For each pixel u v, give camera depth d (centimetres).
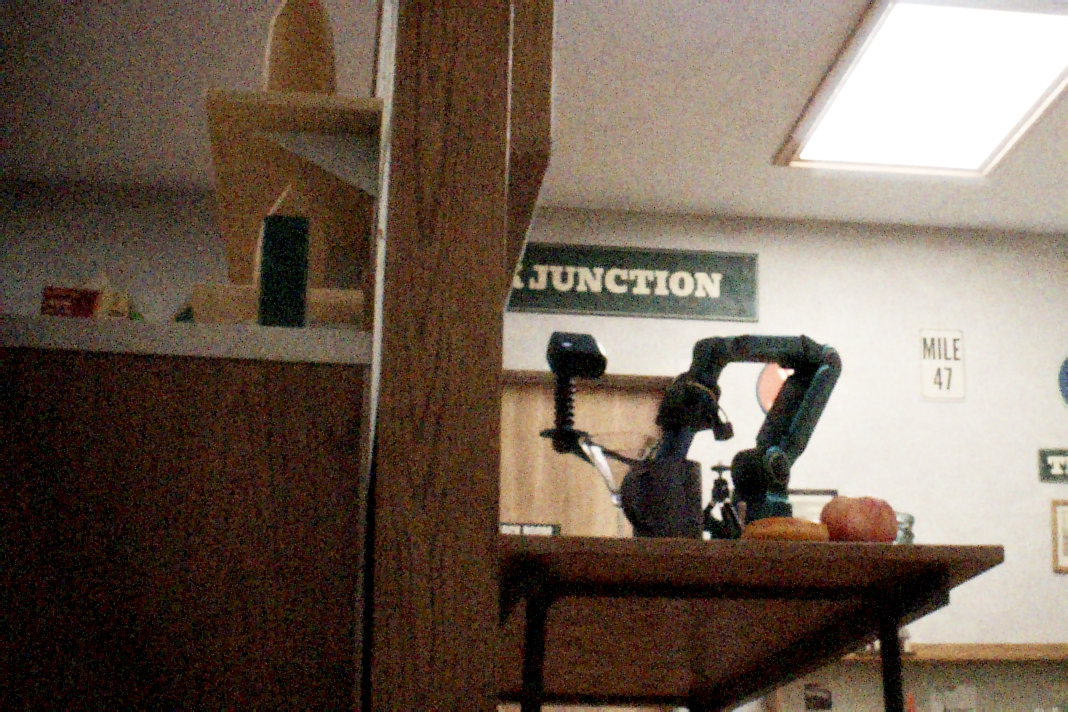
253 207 350.5
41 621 186.8
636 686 363.6
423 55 205.2
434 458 192.9
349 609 193.3
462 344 196.9
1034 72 594.4
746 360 301.3
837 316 708.9
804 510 684.9
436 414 194.2
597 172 669.7
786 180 679.4
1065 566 695.7
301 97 307.2
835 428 696.4
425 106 203.5
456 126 203.5
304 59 313.7
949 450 701.9
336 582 193.8
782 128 635.0
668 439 293.2
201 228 673.9
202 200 676.9
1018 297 724.5
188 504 193.2
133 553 190.7
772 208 705.8
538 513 678.2
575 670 339.0
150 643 188.4
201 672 188.5
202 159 652.1
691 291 700.3
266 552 193.3
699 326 698.0
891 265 718.7
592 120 626.3
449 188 201.4
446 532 191.0
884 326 711.2
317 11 316.6
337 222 358.7
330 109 308.7
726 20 558.3
